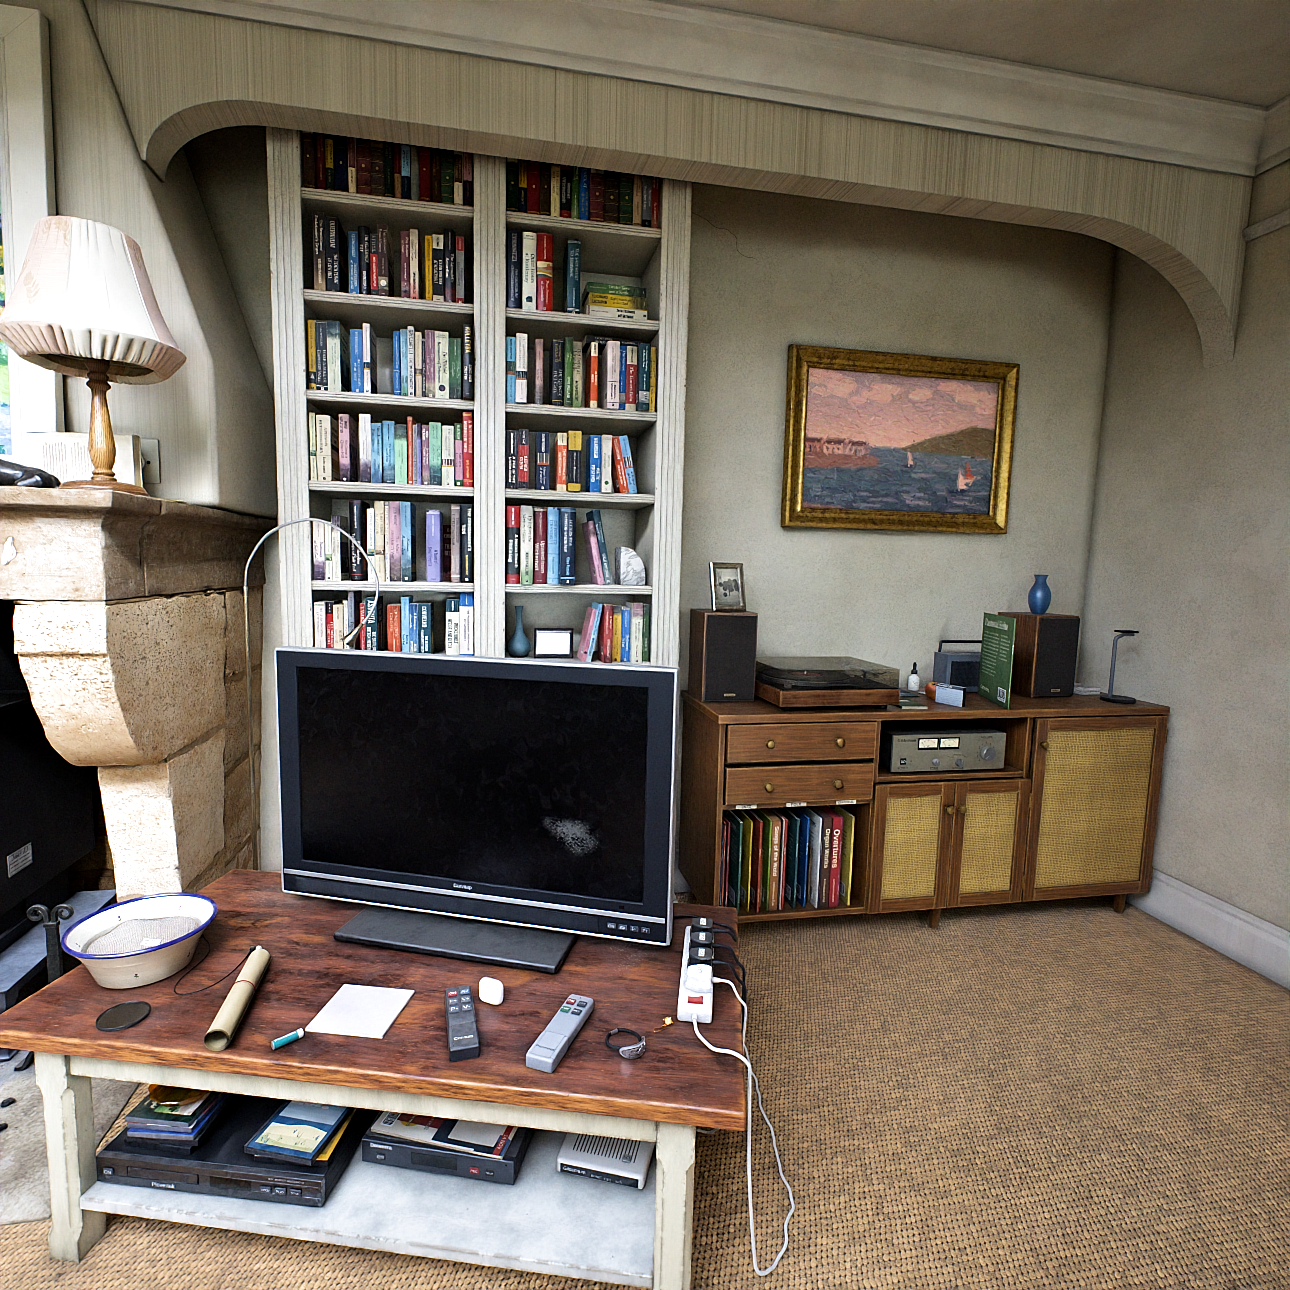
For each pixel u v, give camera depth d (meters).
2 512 1.341
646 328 2.229
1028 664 2.722
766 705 2.441
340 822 1.617
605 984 1.395
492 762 1.518
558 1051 1.167
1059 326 2.864
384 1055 1.181
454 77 1.868
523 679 1.479
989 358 2.821
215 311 1.984
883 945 2.439
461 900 1.562
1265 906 2.320
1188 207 2.323
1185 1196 1.479
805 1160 1.547
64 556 1.385
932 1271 1.308
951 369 2.765
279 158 1.977
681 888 2.800
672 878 1.469
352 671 1.570
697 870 2.527
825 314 2.674
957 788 2.452
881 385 2.731
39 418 1.685
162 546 1.652
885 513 2.777
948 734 2.469
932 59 2.000
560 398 2.209
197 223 2.088
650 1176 1.356
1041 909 2.727
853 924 2.579
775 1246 1.349
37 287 1.370
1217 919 2.453
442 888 1.571
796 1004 2.099
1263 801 2.326
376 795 1.589
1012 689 2.801
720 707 2.388
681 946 1.540
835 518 2.741
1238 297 2.397
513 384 2.193
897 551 2.838
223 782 2.103
